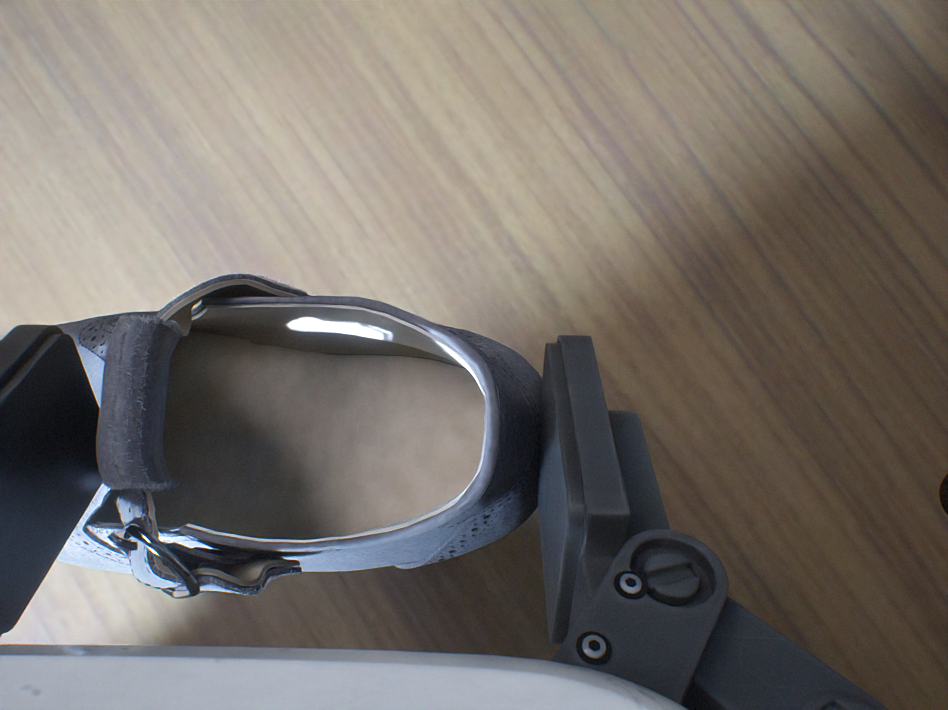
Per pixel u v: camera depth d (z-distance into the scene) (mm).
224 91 379
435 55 386
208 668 55
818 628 350
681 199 379
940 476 363
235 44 383
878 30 398
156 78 379
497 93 384
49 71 377
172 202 369
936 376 370
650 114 386
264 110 378
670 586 79
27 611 338
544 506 113
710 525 355
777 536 355
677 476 358
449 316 366
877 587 354
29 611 338
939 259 380
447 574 347
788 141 386
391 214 372
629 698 54
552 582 101
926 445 365
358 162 376
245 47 383
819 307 373
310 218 371
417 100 382
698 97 388
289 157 375
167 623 339
